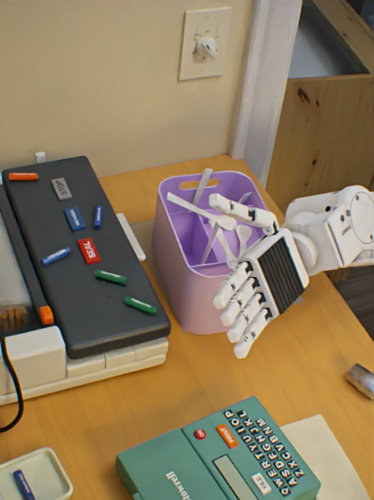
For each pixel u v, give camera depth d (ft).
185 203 3.889
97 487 3.133
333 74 6.878
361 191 3.254
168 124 4.482
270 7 4.130
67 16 3.782
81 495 3.100
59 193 3.935
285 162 6.614
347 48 6.592
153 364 3.544
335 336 3.825
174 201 3.846
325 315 3.918
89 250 3.663
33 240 3.701
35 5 3.677
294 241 3.139
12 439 3.255
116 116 4.304
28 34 3.766
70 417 3.361
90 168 4.124
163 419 3.398
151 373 3.570
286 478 3.090
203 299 3.598
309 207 3.307
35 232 3.741
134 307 3.459
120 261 3.653
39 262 3.606
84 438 3.293
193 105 4.458
